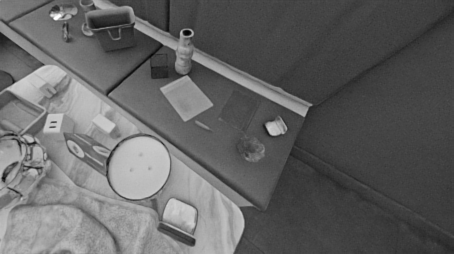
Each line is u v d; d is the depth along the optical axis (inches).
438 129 24.16
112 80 31.97
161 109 28.94
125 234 11.77
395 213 37.98
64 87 17.75
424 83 21.86
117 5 40.09
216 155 25.35
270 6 22.30
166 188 13.30
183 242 10.99
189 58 29.08
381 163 32.35
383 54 19.62
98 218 11.98
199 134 26.83
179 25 32.94
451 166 26.22
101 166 12.88
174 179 13.62
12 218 11.51
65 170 13.87
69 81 18.13
